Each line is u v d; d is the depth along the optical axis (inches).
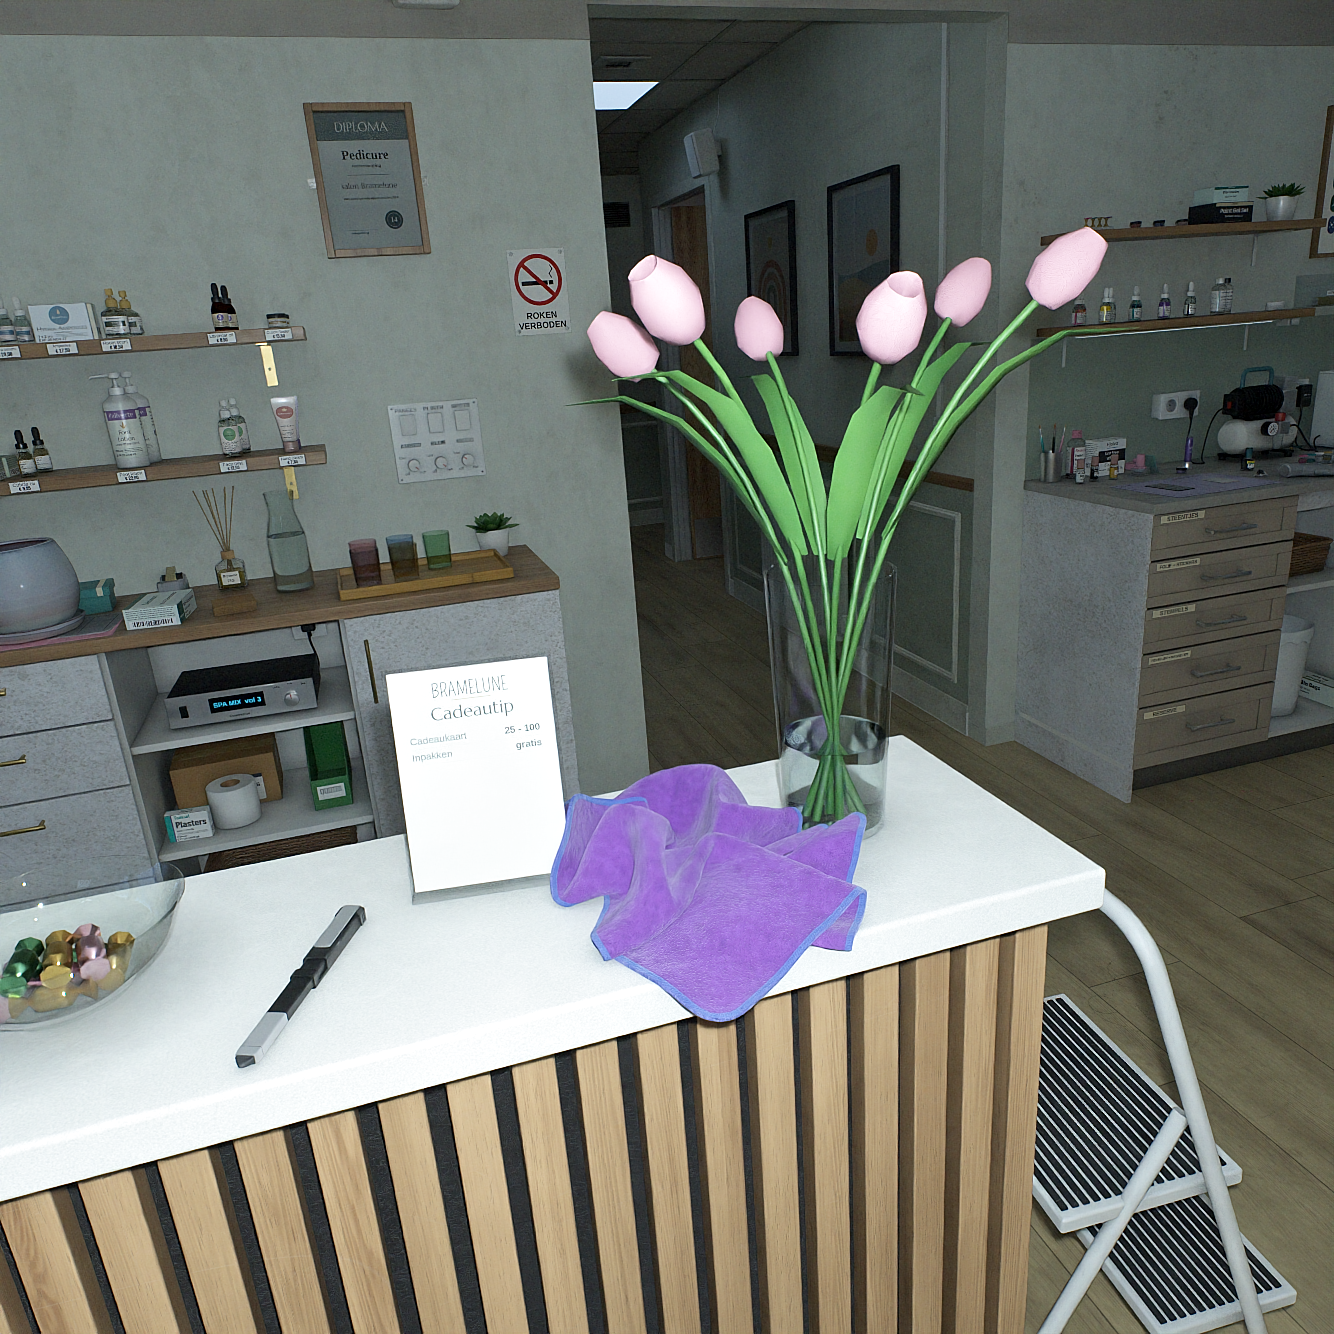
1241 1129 71.40
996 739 137.00
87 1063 21.36
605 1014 22.40
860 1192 29.55
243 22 89.00
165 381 95.12
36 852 86.93
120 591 99.02
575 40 97.56
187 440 97.08
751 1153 28.56
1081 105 115.27
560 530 110.73
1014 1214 31.40
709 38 155.49
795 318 170.17
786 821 27.68
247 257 94.30
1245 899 98.26
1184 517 109.12
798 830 28.16
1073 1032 55.78
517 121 98.01
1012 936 28.28
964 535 133.31
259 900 27.31
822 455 168.25
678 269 20.49
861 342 20.83
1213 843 108.63
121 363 93.61
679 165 212.14
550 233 101.80
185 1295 24.30
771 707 156.15
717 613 209.53
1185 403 128.60
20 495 94.13
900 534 149.10
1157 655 113.48
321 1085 20.76
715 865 25.73
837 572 26.22
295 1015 22.43
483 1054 21.73
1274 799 117.01
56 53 85.76
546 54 97.14
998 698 135.49
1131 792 118.34
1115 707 117.68
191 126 90.11
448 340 101.71
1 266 88.76
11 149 86.66
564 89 98.48
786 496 24.37
